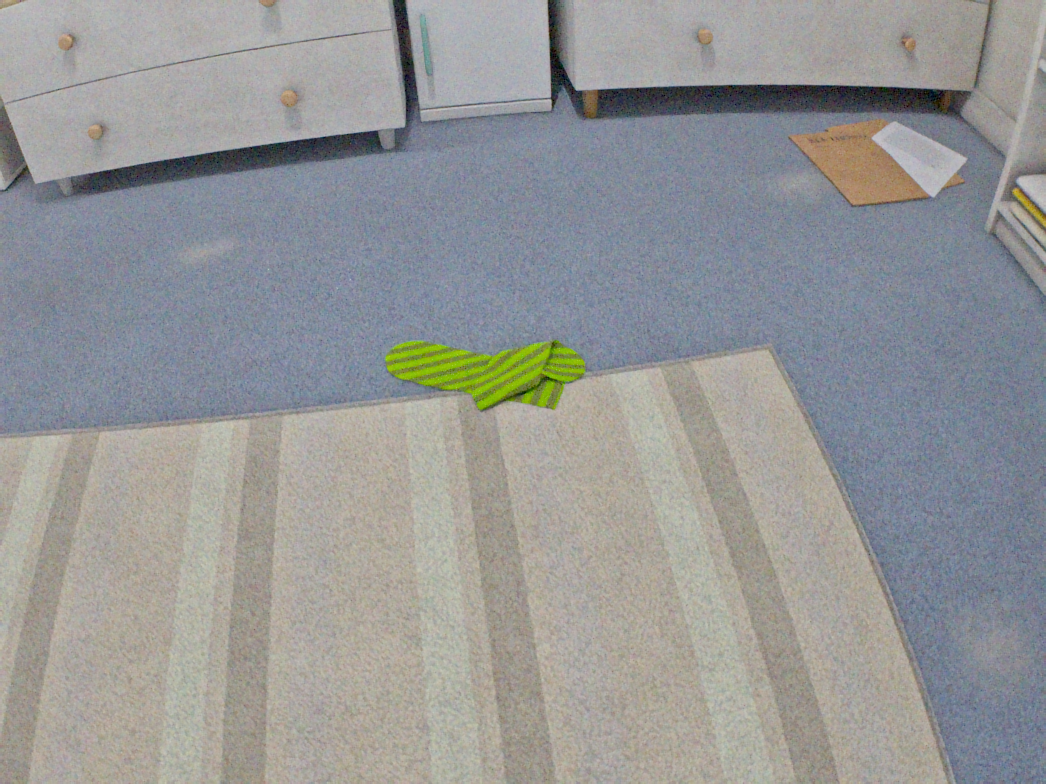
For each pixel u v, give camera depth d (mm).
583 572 741
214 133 1432
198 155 1615
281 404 996
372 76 1358
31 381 1090
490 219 1274
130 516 863
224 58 1325
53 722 640
